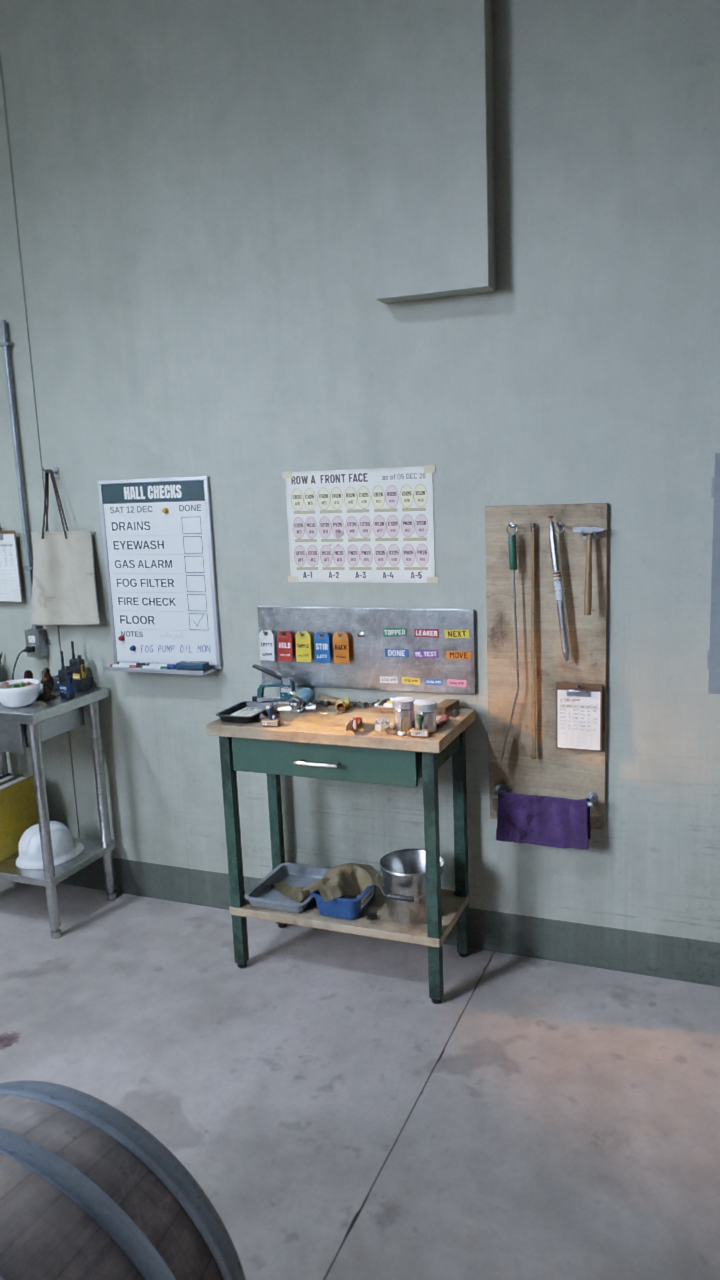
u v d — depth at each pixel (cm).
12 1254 99.4
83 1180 111.8
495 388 304.2
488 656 320.1
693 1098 258.6
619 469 294.4
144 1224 112.0
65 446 371.8
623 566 299.5
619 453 293.5
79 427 367.6
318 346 324.3
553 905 330.0
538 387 299.1
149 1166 119.5
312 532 337.9
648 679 303.1
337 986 322.9
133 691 381.5
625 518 296.5
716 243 272.6
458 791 326.6
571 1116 253.4
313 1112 259.2
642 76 271.8
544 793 321.7
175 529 358.3
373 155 295.2
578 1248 210.4
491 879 337.1
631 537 296.9
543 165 286.3
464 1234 215.6
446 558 321.1
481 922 341.8
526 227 291.5
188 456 351.7
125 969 339.9
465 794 328.4
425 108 286.6
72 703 363.7
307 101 309.9
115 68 333.6
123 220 343.6
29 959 350.0
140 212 340.4
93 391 362.1
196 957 346.5
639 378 287.3
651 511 293.2
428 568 323.9
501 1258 208.6
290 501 338.9
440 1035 292.3
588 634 305.9
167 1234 113.5
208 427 346.2
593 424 294.9
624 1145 241.8
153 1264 108.7
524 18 280.7
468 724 317.9
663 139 272.8
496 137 289.9
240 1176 236.4
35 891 409.1
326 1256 211.0
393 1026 298.1
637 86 272.8
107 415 361.7
